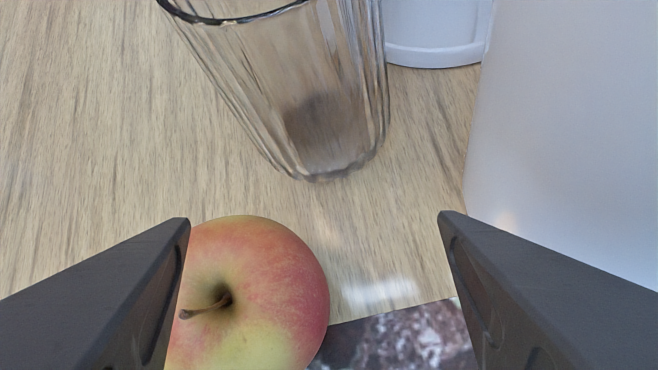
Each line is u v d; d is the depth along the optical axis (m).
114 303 0.061
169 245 0.082
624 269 0.106
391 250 0.176
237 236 0.133
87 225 0.212
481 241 0.082
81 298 0.062
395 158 0.195
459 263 0.088
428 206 0.181
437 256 0.171
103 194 0.218
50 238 0.213
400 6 0.183
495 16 0.096
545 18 0.073
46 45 0.282
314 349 0.135
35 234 0.216
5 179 0.237
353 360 0.161
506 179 0.117
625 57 0.062
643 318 0.057
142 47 0.263
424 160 0.191
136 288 0.066
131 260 0.075
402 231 0.179
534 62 0.081
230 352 0.120
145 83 0.248
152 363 0.070
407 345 0.160
